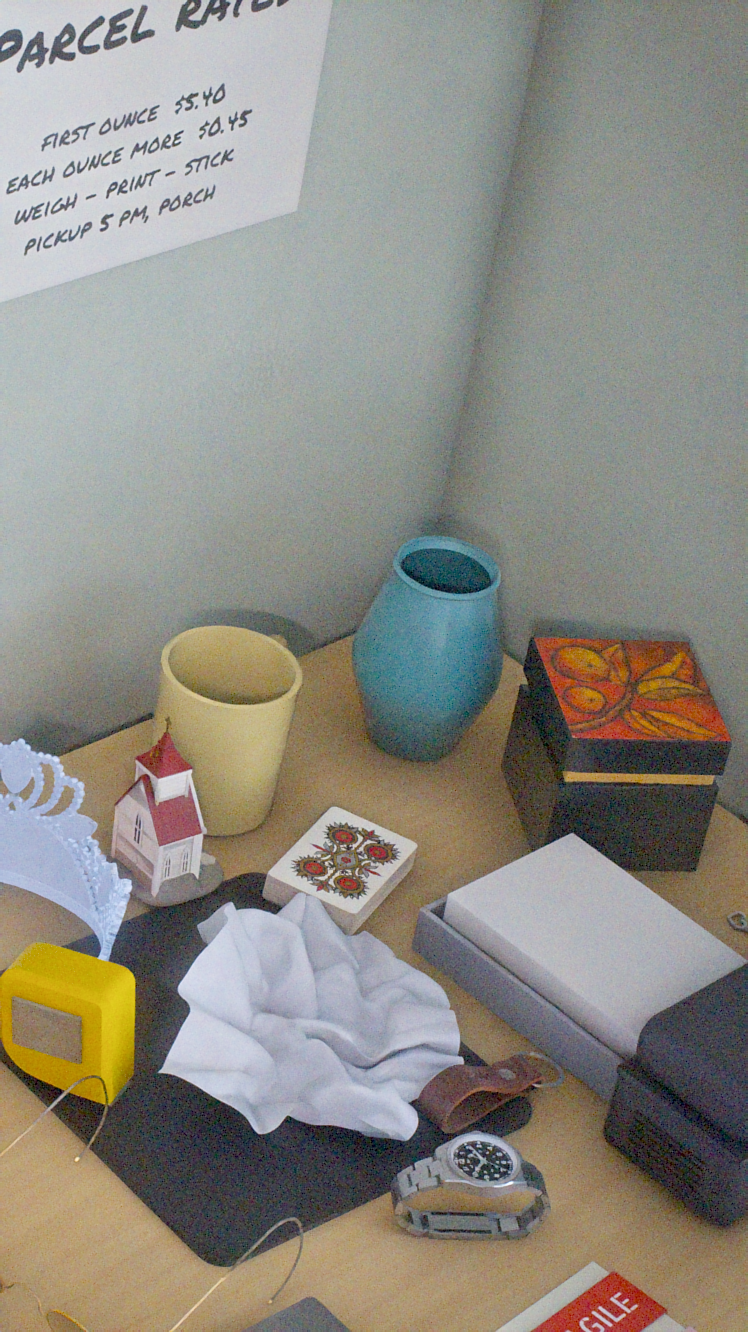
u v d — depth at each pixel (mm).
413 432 2193
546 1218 1741
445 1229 1745
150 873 1931
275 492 2128
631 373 2088
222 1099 1764
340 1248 1732
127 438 2005
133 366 1975
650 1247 1754
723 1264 1749
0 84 1782
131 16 1820
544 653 2019
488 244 2142
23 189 1835
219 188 1940
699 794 1986
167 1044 1840
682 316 2042
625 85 2022
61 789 1904
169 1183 1752
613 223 2063
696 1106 1749
